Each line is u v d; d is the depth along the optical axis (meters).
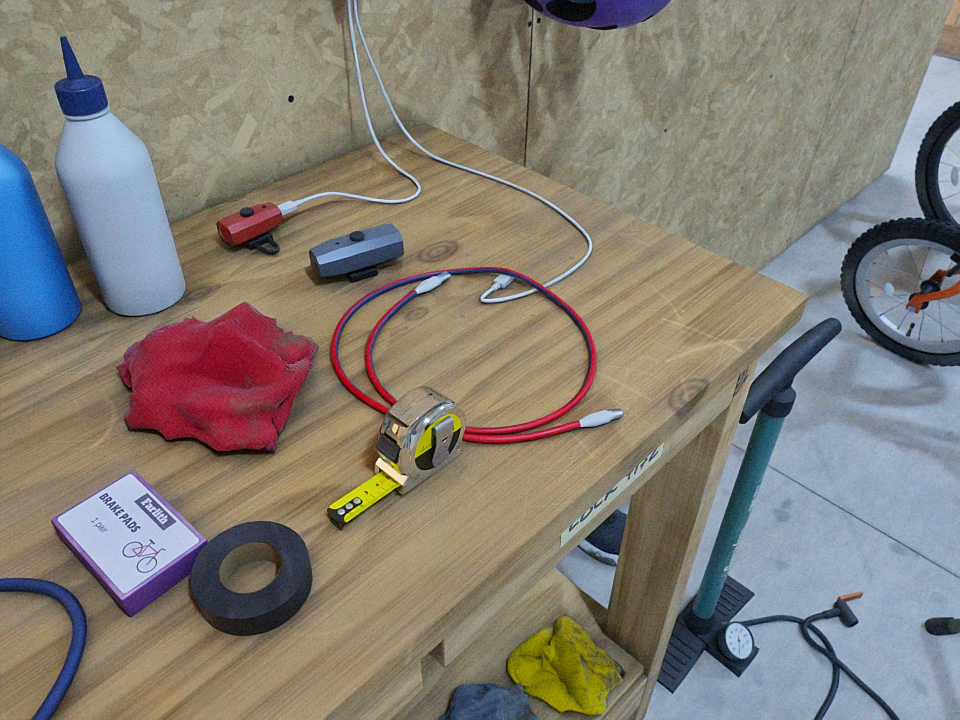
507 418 0.624
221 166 0.863
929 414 1.870
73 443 0.598
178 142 0.814
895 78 2.366
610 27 0.915
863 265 1.954
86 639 0.477
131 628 0.483
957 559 1.561
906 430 1.829
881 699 1.333
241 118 0.853
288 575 0.490
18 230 0.631
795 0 1.659
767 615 1.462
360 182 0.911
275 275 0.768
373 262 0.757
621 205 1.536
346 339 0.695
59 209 0.758
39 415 0.620
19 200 0.623
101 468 0.580
